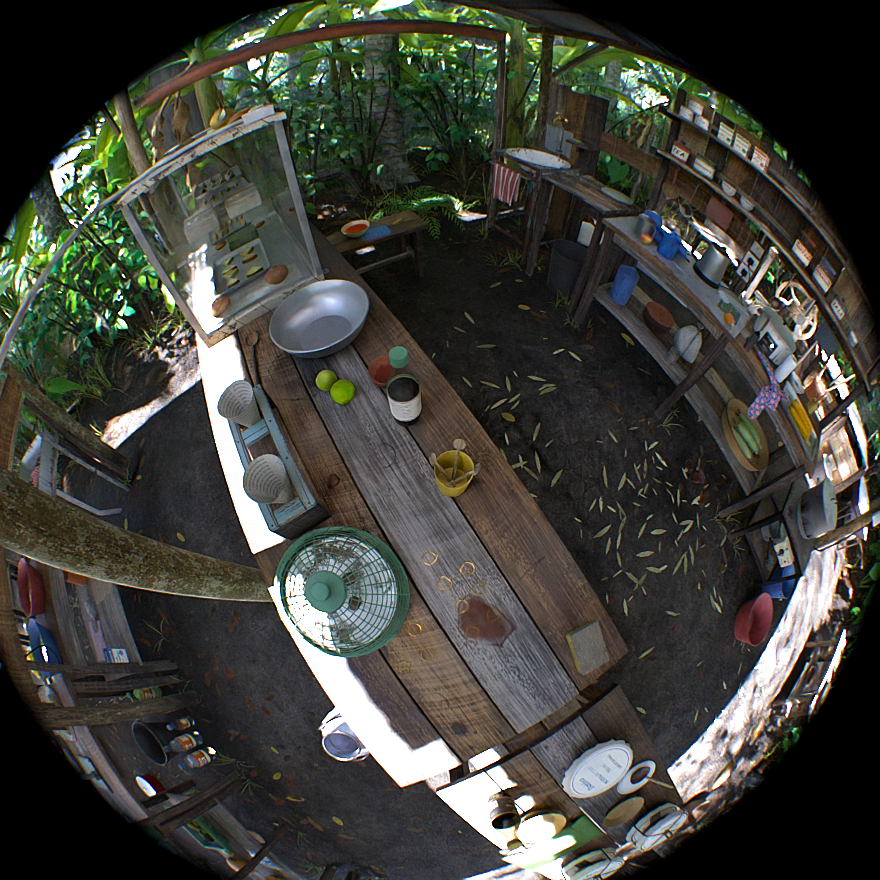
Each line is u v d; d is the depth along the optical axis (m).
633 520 1.469
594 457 1.605
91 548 0.227
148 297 2.157
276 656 1.278
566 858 0.296
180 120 0.685
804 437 0.716
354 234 1.657
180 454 1.691
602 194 1.326
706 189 0.798
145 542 0.343
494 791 0.491
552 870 0.266
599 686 1.161
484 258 2.219
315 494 0.667
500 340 1.897
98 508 1.559
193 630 1.301
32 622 0.491
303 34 0.408
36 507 0.148
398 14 0.584
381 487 0.686
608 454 1.608
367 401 0.763
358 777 1.018
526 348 1.872
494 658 0.549
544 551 0.625
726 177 0.624
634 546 1.418
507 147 2.343
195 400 1.833
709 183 0.674
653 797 0.369
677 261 1.125
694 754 0.810
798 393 0.817
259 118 0.381
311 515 0.602
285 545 0.643
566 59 1.334
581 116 1.134
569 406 1.720
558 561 0.615
